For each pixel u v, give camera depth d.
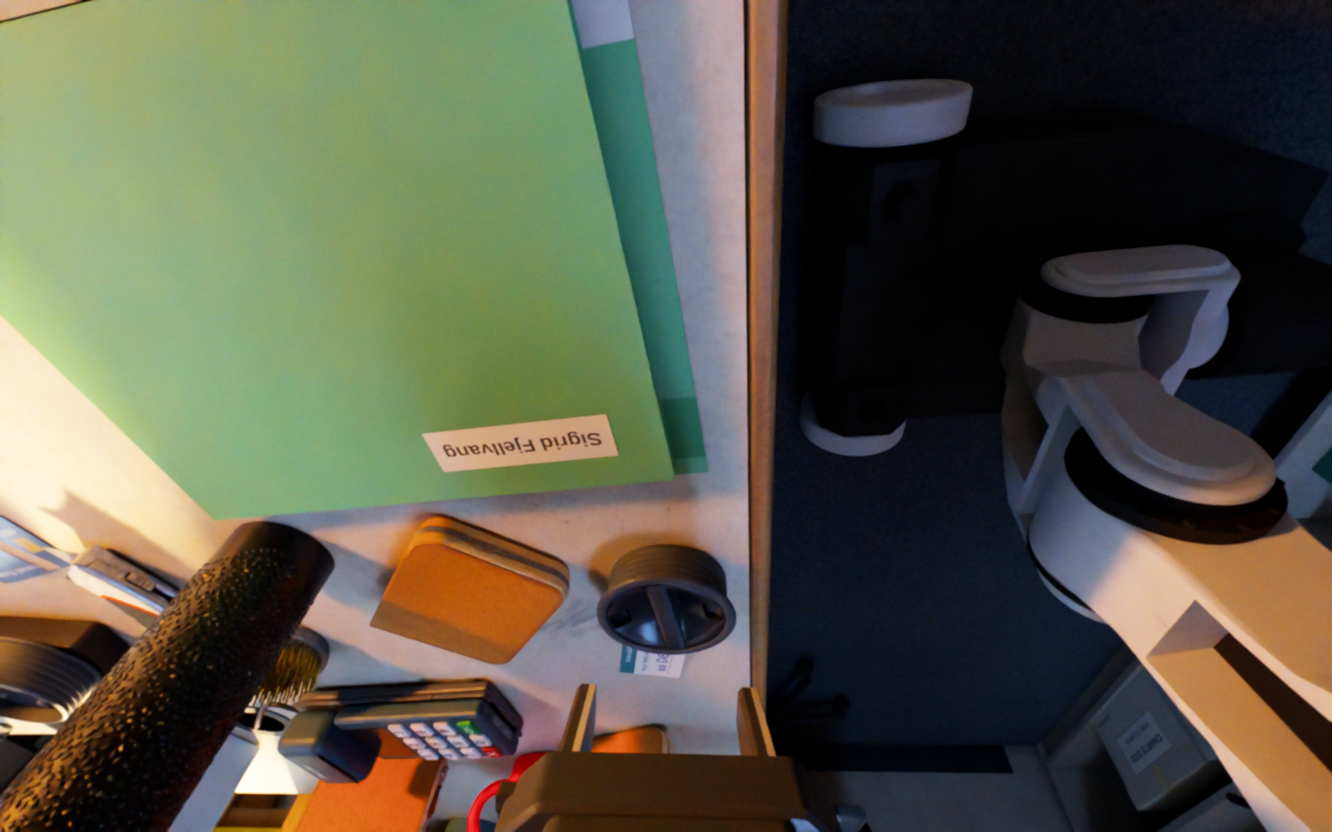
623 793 0.181
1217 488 0.399
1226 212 0.737
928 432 1.214
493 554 0.334
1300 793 0.358
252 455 0.299
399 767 0.583
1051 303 0.676
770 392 0.268
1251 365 0.679
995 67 0.784
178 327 0.248
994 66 0.783
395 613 0.370
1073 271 0.670
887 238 0.736
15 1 0.180
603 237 0.213
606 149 0.201
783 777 0.189
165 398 0.275
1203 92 0.792
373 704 0.474
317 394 0.269
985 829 2.034
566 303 0.232
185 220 0.216
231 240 0.221
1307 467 1.093
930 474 1.295
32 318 0.248
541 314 0.236
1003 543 1.442
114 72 0.184
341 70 0.181
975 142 0.707
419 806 0.556
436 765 0.586
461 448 0.288
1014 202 0.740
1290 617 0.358
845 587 1.596
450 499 0.315
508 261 0.221
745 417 0.278
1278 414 1.144
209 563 0.325
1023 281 0.732
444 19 0.171
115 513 0.350
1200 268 0.640
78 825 0.227
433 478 0.304
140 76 0.185
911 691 1.981
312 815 0.547
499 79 0.181
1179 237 0.758
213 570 0.318
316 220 0.214
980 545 1.451
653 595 0.329
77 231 0.221
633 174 0.206
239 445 0.294
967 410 0.965
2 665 0.401
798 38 0.772
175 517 0.350
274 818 1.831
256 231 0.218
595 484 0.302
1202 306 0.649
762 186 0.207
